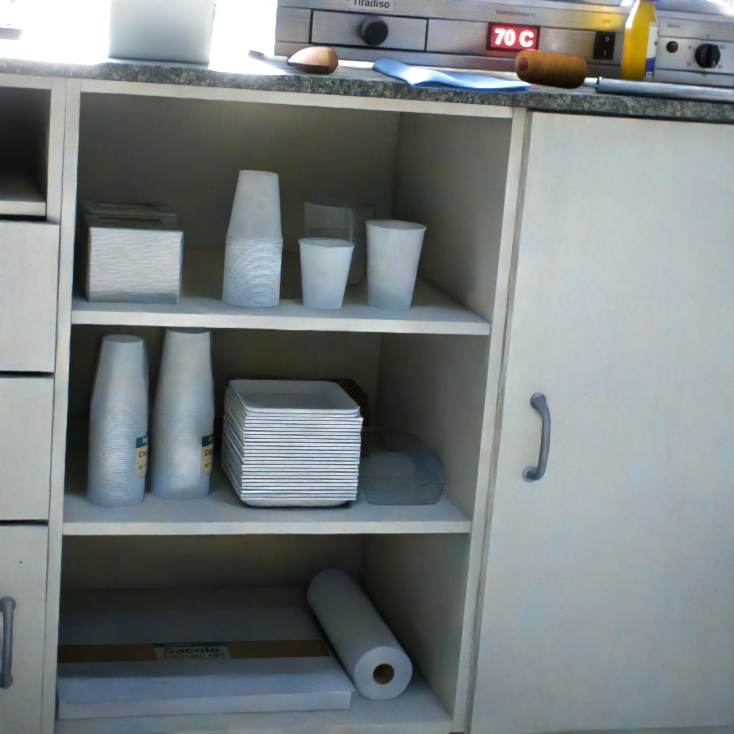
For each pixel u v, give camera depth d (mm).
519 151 2029
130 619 2377
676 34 2183
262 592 2595
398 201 2494
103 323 1957
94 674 2182
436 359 2295
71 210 1911
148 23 1936
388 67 2028
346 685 2212
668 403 2139
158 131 2413
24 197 1932
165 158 2425
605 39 2152
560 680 2195
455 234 2224
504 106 2011
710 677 2252
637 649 2213
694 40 2191
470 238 2163
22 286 1898
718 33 2197
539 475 2075
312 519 2091
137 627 2350
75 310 1946
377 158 2504
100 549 2539
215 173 2448
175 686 2165
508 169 2031
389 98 1935
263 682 2200
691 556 2200
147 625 2360
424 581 2328
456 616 2187
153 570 2569
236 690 2168
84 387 2474
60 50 2008
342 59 2081
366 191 2512
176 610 2493
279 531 2073
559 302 2068
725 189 2088
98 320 1954
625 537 2169
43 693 2040
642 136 2044
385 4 2077
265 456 2095
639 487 2157
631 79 2081
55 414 1962
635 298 2092
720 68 2210
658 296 2100
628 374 2115
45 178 1933
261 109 2443
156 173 2426
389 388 2521
